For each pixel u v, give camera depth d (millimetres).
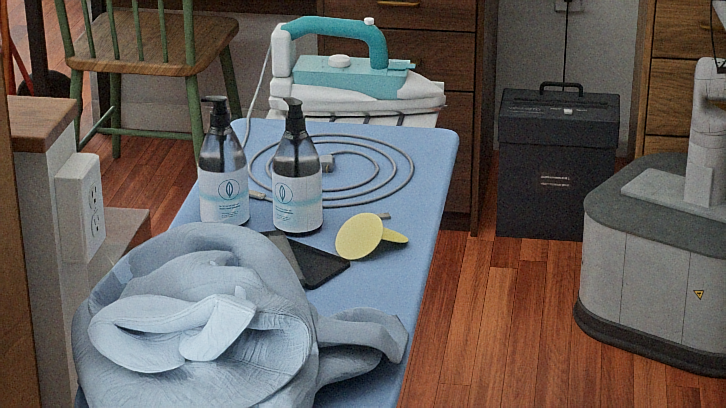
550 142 3793
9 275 1750
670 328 3331
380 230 1947
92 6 4368
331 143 2286
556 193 3856
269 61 4428
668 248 3260
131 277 1735
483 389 3282
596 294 3426
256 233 1719
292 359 1572
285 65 2404
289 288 1671
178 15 4157
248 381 1551
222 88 4488
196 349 1566
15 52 4376
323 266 1928
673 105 3665
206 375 1560
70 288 1890
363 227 1964
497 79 4346
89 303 1655
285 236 1966
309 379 1580
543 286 3694
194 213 2073
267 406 1536
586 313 3470
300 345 1579
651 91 3658
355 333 1659
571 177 3830
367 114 2404
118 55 3842
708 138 3319
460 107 3772
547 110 3803
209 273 1628
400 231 2022
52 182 1801
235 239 1718
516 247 3879
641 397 3252
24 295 1802
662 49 3609
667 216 3365
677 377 3323
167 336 1608
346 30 2379
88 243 1840
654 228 3312
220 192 1993
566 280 3721
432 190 2136
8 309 1753
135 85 4527
